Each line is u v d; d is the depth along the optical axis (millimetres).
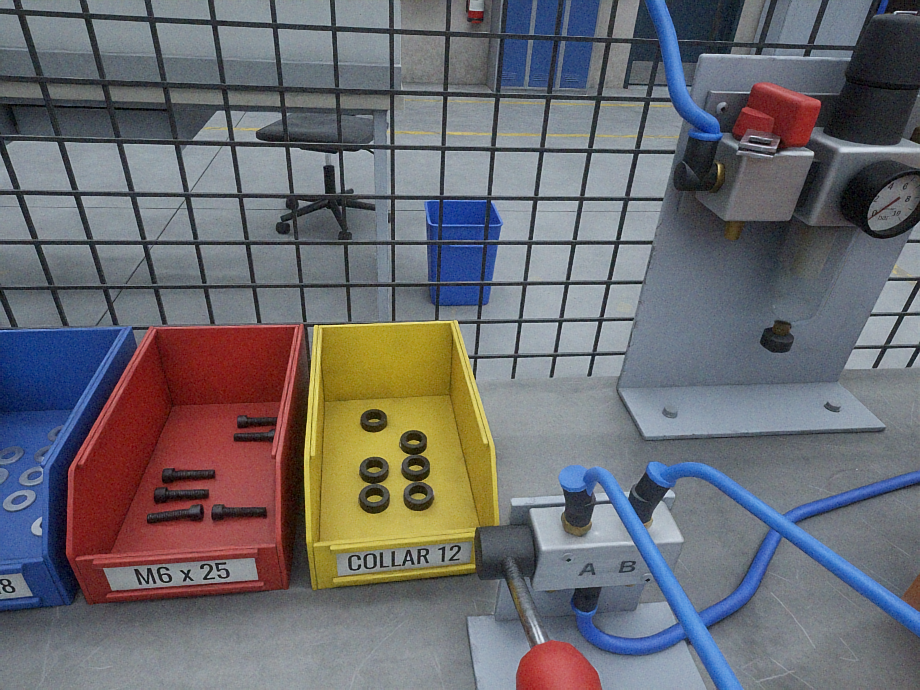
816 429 483
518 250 2827
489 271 2290
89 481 331
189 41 1611
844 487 438
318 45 1650
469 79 6062
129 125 1828
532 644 215
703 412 493
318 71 1648
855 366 2152
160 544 360
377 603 343
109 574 322
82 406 355
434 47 5869
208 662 311
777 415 495
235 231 2840
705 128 366
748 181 368
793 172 369
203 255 2615
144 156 3672
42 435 431
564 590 324
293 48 1647
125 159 461
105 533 349
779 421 489
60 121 1802
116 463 365
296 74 1646
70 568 334
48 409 453
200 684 302
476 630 328
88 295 2288
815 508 410
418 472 409
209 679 304
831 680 321
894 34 341
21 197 467
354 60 1680
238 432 443
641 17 5939
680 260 453
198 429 443
